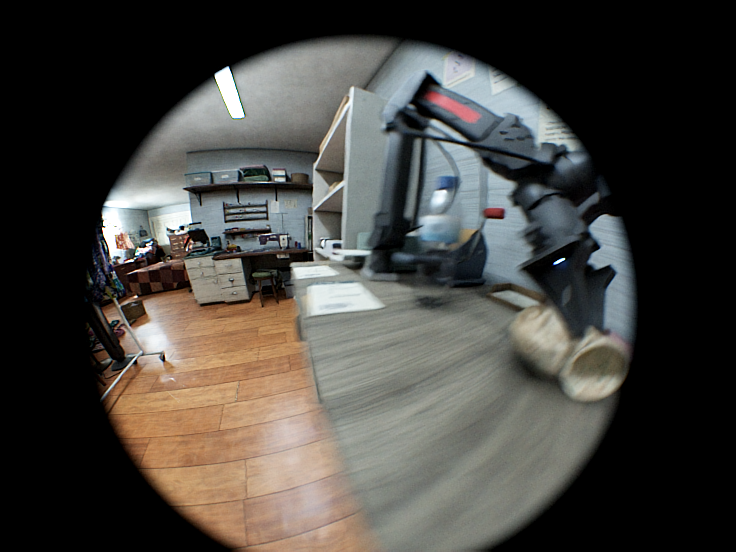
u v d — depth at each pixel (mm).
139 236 2669
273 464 558
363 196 573
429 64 336
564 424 65
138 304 1404
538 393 96
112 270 494
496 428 78
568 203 87
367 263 471
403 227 327
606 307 180
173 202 3011
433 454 69
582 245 63
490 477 52
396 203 298
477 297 328
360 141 462
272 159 1840
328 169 1082
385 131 243
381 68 572
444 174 530
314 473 555
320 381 115
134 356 779
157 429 490
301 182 2005
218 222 1913
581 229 73
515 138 100
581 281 74
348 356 144
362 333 179
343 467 64
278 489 462
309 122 1264
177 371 895
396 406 99
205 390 832
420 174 641
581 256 68
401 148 239
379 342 165
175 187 2142
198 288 1788
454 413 92
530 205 122
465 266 385
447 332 189
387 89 614
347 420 89
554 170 88
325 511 413
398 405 100
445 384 116
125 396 540
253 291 2429
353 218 599
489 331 194
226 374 998
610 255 158
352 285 332
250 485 446
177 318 1571
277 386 992
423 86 149
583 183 71
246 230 2069
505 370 126
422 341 170
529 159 93
